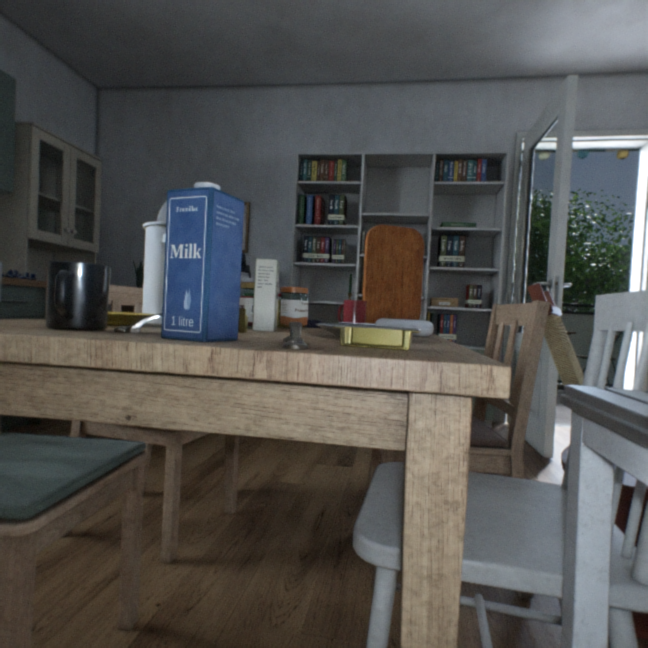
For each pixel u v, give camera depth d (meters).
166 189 4.128
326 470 2.335
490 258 3.670
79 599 1.244
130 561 1.129
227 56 3.563
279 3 2.933
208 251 0.547
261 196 3.993
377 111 3.833
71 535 1.575
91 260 3.693
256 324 0.950
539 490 0.944
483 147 3.705
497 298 3.395
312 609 1.241
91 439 1.154
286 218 3.960
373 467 1.722
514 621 1.244
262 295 0.950
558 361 1.384
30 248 3.511
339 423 0.521
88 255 3.697
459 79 3.720
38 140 3.063
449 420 0.480
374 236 1.750
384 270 1.771
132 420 0.560
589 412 0.497
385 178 3.794
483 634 0.885
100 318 0.675
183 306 0.560
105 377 0.565
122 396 0.562
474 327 3.692
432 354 0.543
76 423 1.545
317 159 3.700
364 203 3.748
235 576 1.374
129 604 1.131
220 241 0.564
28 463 0.959
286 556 1.498
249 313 1.067
